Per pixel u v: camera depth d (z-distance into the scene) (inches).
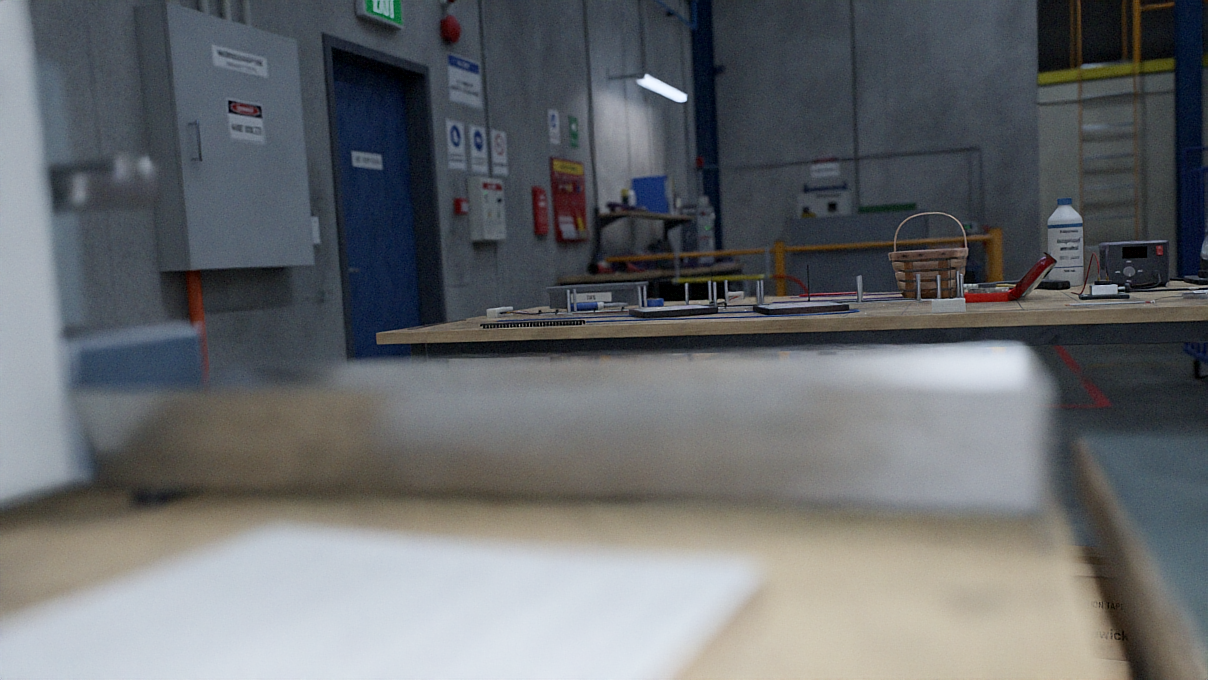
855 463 15.02
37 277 18.99
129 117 137.68
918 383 14.24
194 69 141.56
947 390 14.16
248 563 15.02
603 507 17.85
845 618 11.94
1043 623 11.51
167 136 139.10
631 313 88.74
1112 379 275.09
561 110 283.36
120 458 19.63
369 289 198.30
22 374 18.64
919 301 84.87
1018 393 13.87
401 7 200.87
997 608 12.03
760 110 425.09
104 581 15.22
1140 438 21.32
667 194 334.96
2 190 18.39
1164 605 12.30
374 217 200.75
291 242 160.16
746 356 19.01
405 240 211.46
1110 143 383.70
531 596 12.80
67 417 19.69
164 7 137.40
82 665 11.47
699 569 13.42
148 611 13.15
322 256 176.91
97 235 132.06
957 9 397.05
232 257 147.39
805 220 281.59
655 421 15.76
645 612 11.93
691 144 416.31
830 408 14.79
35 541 17.91
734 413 15.29
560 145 281.89
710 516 16.84
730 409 15.29
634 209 303.41
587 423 16.15
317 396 17.59
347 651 11.37
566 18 289.03
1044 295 85.14
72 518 19.50
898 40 405.01
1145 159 380.42
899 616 11.92
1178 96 374.81
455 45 225.51
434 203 213.44
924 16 401.15
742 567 13.38
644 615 11.83
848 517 16.33
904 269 89.40
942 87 401.12
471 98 231.75
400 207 210.01
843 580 13.29
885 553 14.35
